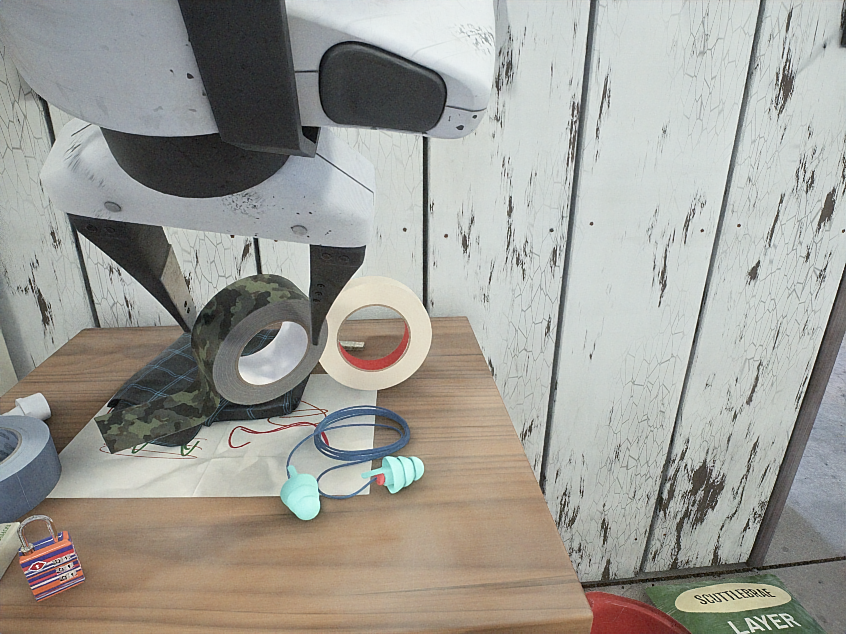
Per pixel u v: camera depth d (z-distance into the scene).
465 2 0.134
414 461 0.438
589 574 1.062
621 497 0.987
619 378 0.882
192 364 0.610
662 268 0.811
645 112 0.717
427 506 0.424
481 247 0.773
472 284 0.794
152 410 0.315
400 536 0.395
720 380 0.902
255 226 0.200
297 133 0.125
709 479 0.990
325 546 0.385
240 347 0.305
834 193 0.786
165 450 0.489
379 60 0.118
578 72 0.690
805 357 0.900
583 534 1.015
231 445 0.497
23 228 0.703
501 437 0.511
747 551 1.081
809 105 0.731
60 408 0.554
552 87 0.695
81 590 0.345
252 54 0.106
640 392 0.897
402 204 0.737
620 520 1.010
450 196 0.740
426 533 0.397
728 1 0.670
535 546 0.385
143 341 0.711
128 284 0.745
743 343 0.877
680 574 1.089
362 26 0.112
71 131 0.187
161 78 0.112
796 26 0.688
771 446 0.973
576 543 1.023
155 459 0.476
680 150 0.742
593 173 0.744
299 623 0.327
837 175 0.775
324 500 0.430
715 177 0.762
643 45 0.683
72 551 0.340
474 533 0.397
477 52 0.128
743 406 0.929
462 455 0.486
